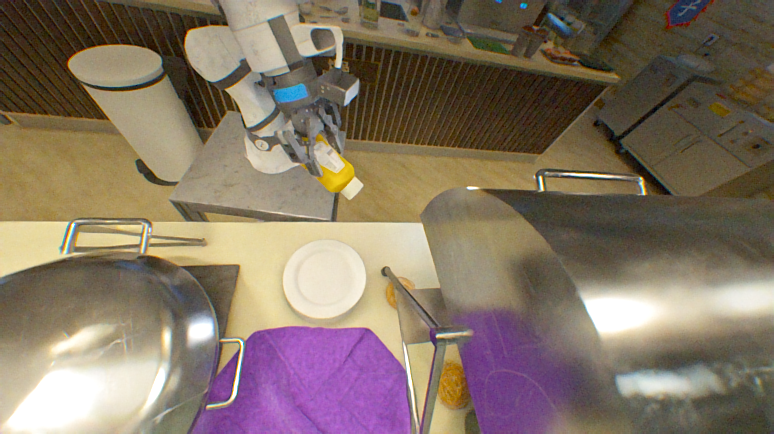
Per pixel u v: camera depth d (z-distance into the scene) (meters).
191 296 0.408
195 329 0.379
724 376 0.168
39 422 0.270
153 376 0.321
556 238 0.204
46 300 0.336
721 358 0.172
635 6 3.349
